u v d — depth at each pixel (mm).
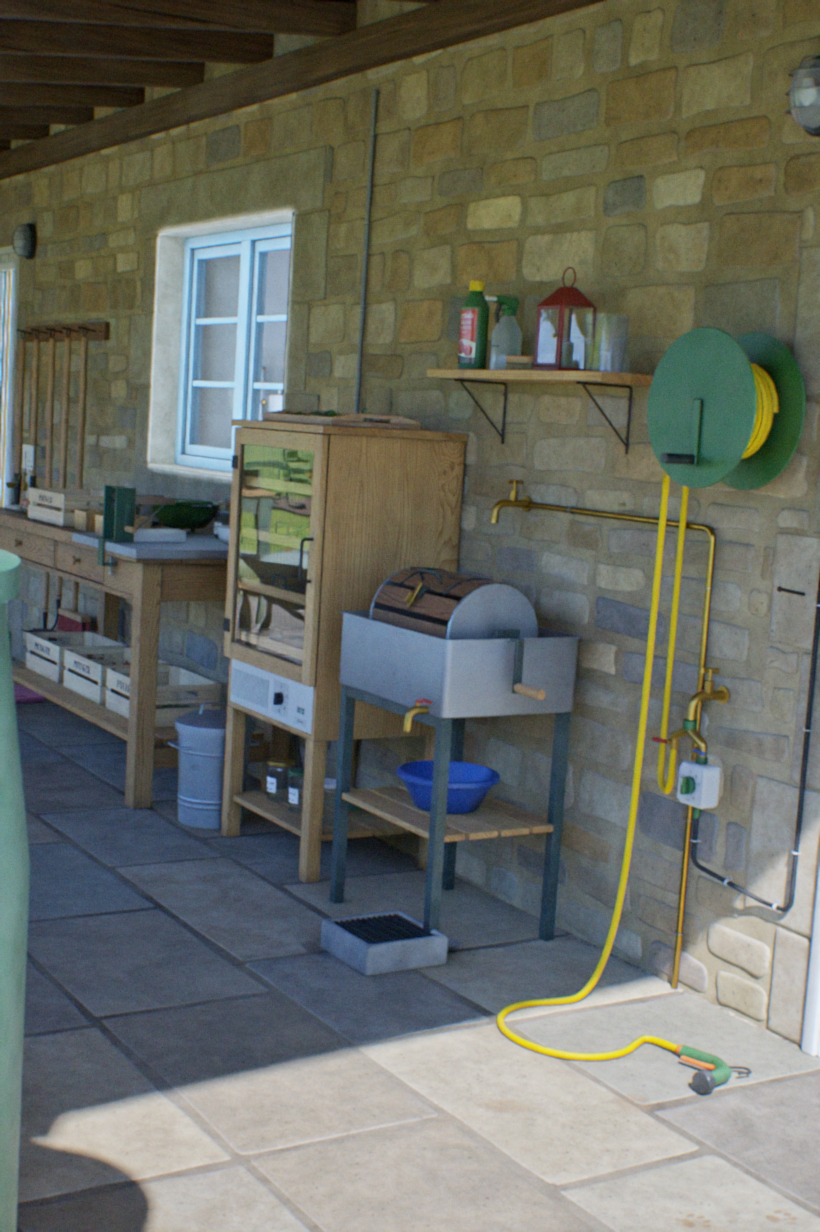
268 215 5916
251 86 5855
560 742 4260
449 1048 3545
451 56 4872
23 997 1304
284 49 5783
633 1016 3808
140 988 3792
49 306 7921
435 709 4064
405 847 5139
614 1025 3744
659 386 3751
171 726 5746
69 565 5956
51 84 6665
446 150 4889
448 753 4078
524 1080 3397
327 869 4884
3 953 1218
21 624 8326
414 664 4147
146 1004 3693
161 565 5387
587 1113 3251
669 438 3724
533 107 4521
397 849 5164
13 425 8403
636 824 4170
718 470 3585
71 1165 2891
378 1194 2856
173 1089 3246
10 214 8427
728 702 3867
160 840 5091
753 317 3783
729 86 3841
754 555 3796
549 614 4472
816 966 3610
